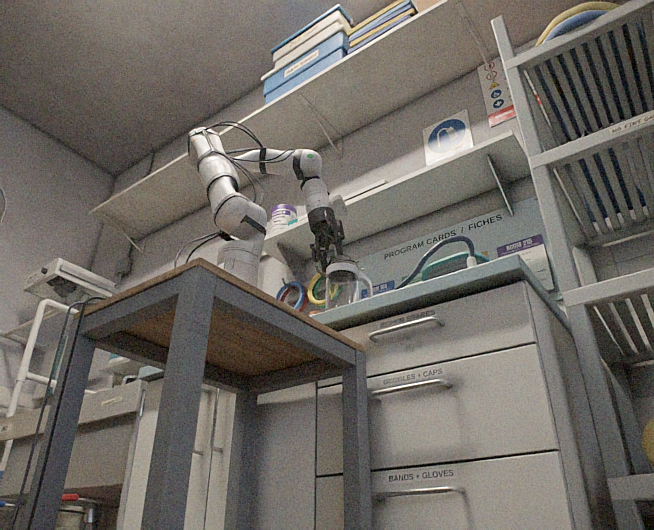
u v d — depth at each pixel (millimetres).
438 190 1878
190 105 3395
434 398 1009
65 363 920
